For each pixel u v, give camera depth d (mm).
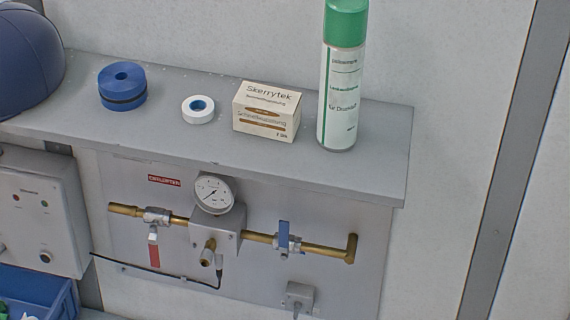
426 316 1408
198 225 1287
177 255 1465
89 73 1174
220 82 1165
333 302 1434
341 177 1002
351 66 956
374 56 1099
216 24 1133
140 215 1340
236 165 1015
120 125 1075
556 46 1018
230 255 1312
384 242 1306
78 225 1428
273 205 1319
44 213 1379
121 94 1082
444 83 1097
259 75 1170
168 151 1034
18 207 1387
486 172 1174
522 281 1294
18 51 1061
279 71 1156
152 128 1072
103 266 1560
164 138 1055
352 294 1407
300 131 1076
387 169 1017
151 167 1337
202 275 1483
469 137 1143
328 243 1342
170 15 1144
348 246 1288
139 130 1068
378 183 995
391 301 1407
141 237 1459
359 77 979
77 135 1055
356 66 961
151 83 1158
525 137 1117
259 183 1295
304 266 1394
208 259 1255
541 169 1146
